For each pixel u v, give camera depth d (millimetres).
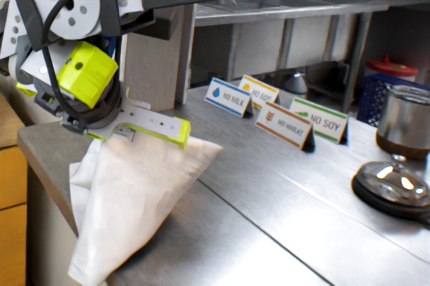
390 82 2414
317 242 449
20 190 985
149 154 455
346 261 424
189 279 393
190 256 422
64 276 1045
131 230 416
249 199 519
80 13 275
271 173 580
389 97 649
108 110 330
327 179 571
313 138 658
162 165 449
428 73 2956
